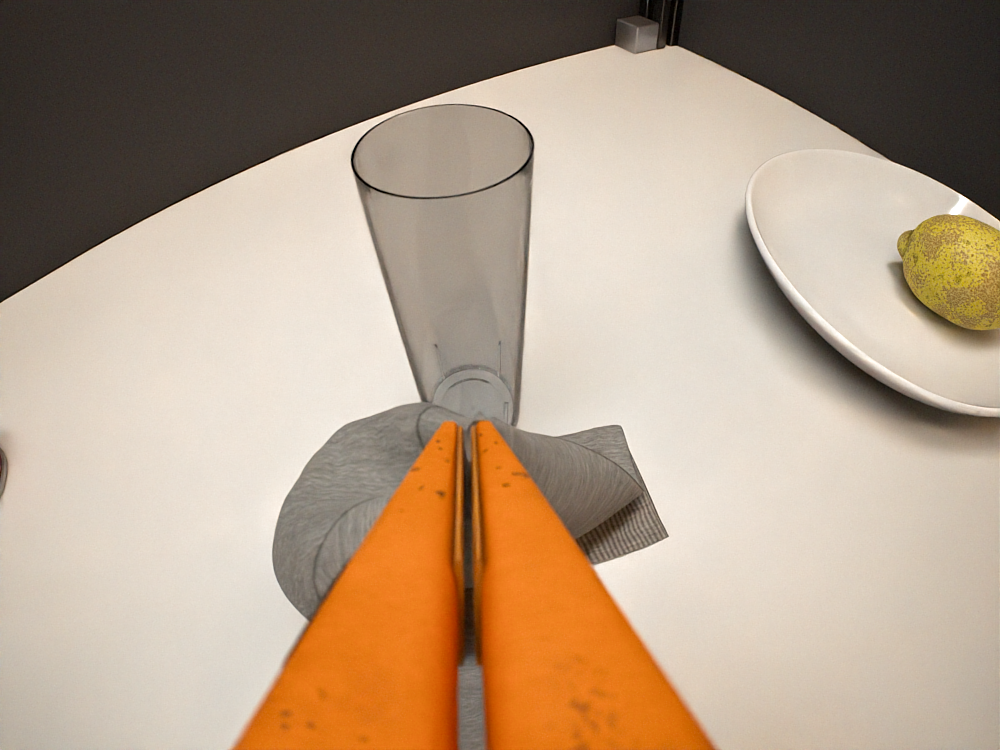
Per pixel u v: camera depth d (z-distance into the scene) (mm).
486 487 98
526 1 497
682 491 259
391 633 60
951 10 338
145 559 242
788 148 454
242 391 305
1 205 329
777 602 221
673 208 394
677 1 554
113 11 297
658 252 364
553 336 322
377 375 309
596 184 414
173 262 381
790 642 209
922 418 274
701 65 569
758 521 246
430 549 78
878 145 456
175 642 217
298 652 57
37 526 250
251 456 279
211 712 198
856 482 254
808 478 258
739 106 504
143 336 336
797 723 187
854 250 355
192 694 202
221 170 440
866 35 403
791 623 214
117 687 201
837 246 357
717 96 517
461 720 198
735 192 408
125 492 265
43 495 262
